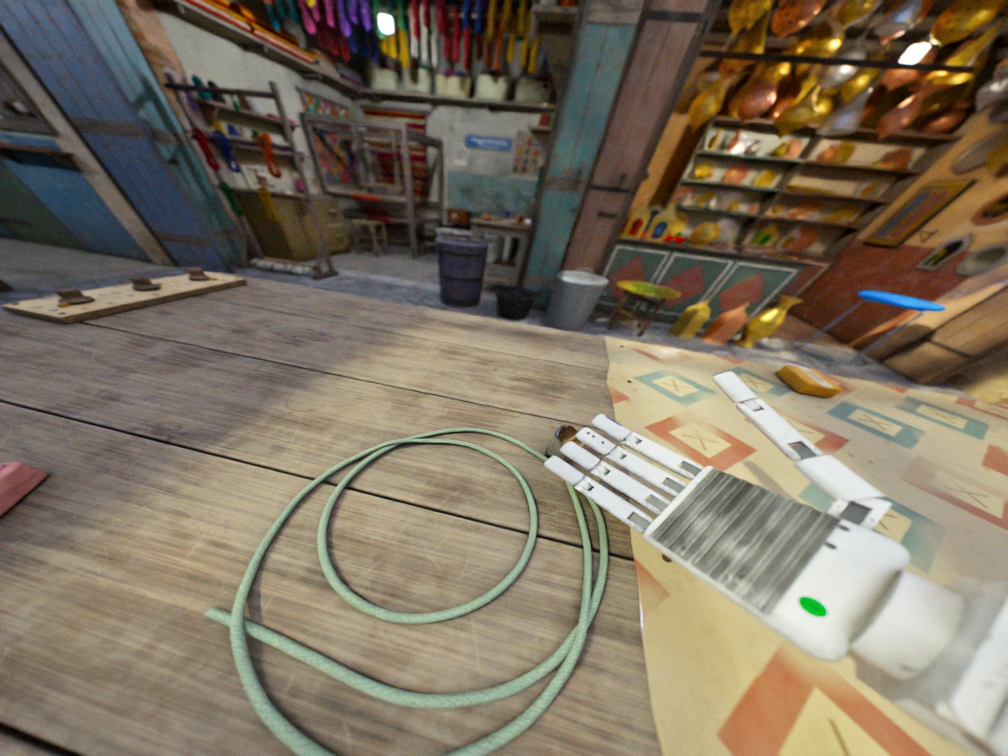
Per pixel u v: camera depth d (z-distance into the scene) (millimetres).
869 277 2827
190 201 2243
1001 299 1903
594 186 1958
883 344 2515
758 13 1450
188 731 134
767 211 3265
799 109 1746
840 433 389
